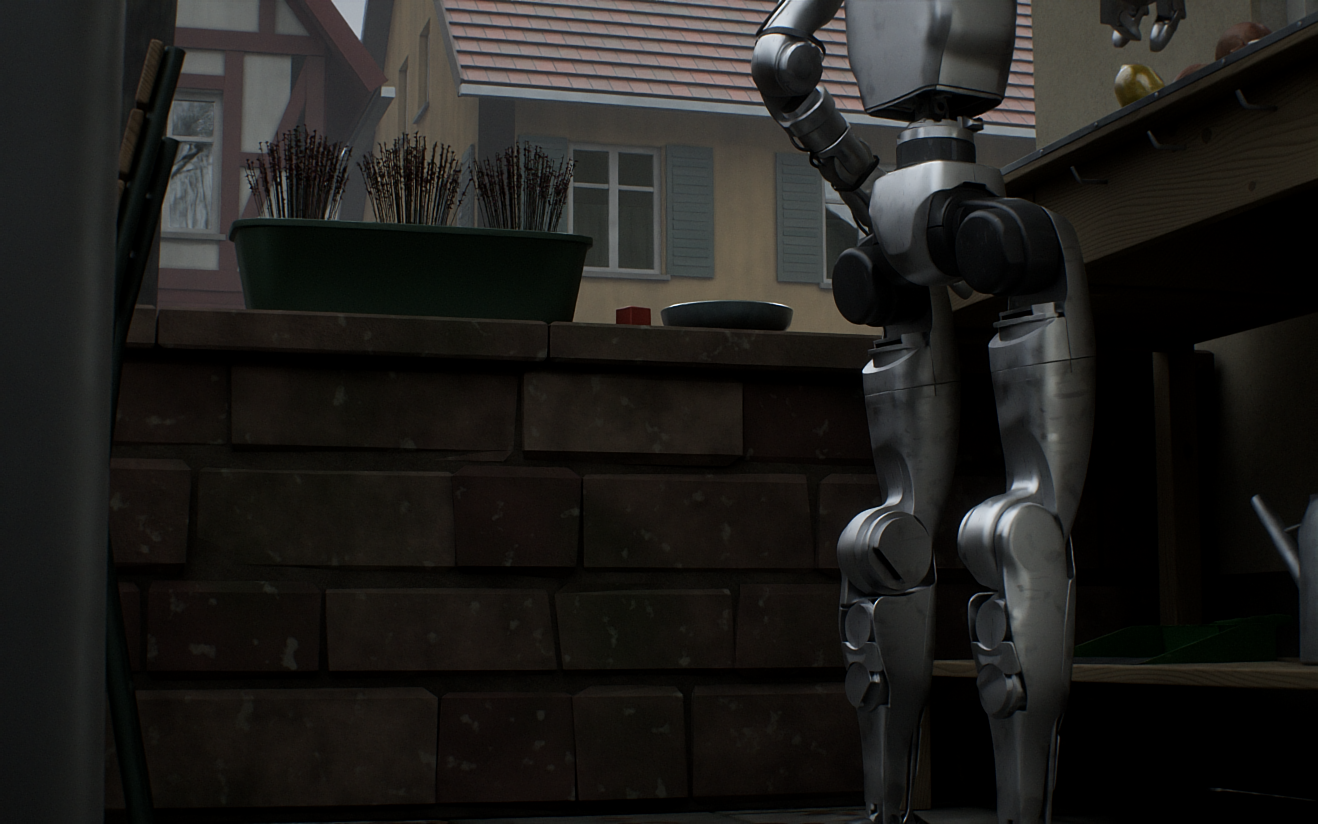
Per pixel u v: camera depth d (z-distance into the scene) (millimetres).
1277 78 2013
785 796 2959
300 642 2767
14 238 637
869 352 2255
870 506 3038
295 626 2768
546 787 2846
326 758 2762
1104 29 3619
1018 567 1973
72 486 639
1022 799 1966
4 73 641
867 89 2184
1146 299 2580
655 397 2957
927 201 2089
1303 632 2147
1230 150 2097
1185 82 2111
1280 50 1940
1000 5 2109
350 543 2809
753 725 2945
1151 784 3146
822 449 3035
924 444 2217
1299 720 2972
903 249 2120
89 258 651
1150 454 3198
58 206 644
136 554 2707
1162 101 2159
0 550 626
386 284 2872
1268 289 2608
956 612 3065
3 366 632
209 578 2750
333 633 2779
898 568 2173
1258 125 2046
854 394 3058
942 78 2094
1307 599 2138
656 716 2903
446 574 2850
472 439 2879
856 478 3044
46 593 630
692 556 2955
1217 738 3191
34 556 630
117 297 1986
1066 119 3757
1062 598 1996
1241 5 3177
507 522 2866
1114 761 3119
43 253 641
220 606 2741
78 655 636
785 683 2982
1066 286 2030
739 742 2937
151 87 2006
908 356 2216
